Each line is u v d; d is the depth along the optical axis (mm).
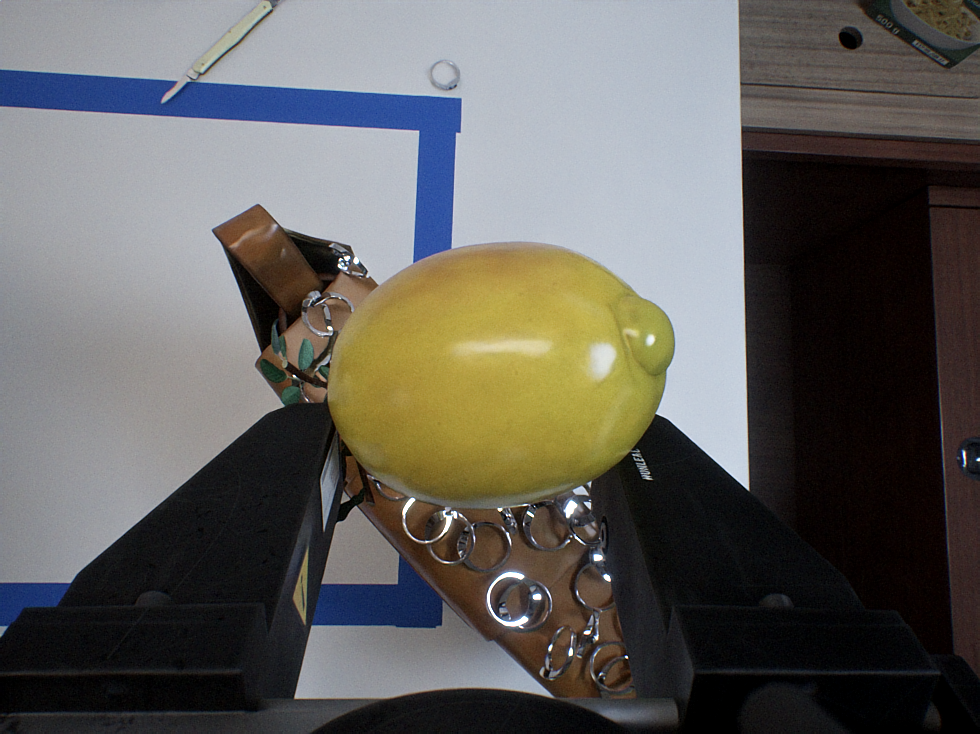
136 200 521
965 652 984
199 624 113
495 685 500
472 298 147
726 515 151
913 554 1081
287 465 161
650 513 150
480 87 552
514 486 153
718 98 567
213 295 517
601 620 327
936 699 119
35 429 496
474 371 143
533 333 142
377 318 158
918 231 1095
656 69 566
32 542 487
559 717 92
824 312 1345
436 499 163
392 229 533
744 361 543
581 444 146
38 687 106
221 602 126
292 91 540
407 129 543
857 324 1241
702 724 113
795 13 925
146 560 135
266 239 292
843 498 1264
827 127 910
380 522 331
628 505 152
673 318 542
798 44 920
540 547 322
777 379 1449
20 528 487
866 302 1218
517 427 143
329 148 537
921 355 1079
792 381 1451
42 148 520
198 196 525
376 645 496
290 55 543
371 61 548
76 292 509
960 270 1053
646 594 137
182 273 517
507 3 563
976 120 928
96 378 503
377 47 550
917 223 1098
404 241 533
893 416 1138
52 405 499
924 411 1068
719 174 560
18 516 488
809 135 923
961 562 999
